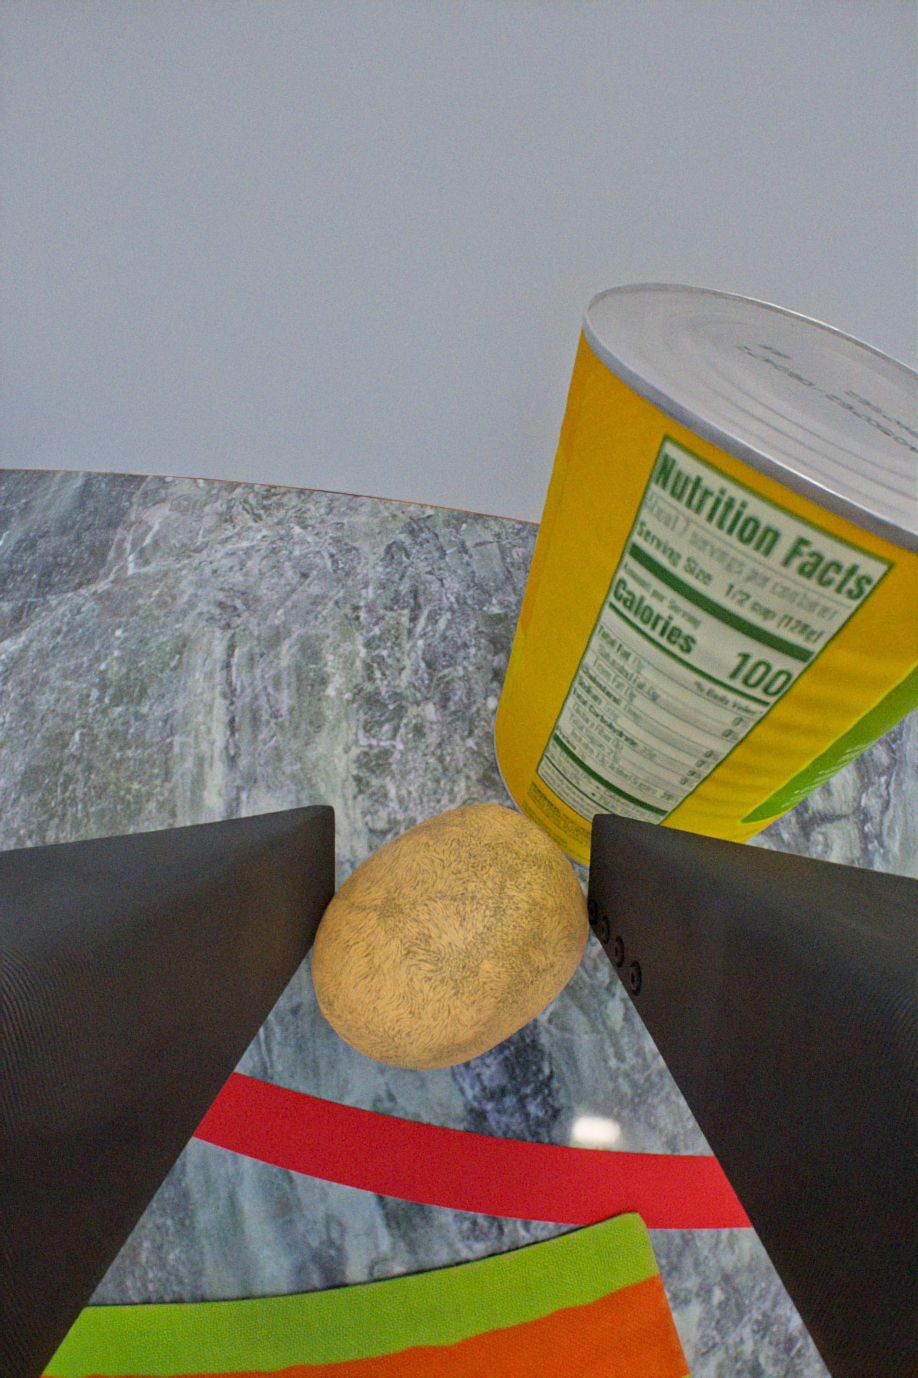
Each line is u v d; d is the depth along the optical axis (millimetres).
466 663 156
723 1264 74
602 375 57
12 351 157
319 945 77
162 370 163
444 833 83
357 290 136
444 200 112
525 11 72
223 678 148
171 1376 54
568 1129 91
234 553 177
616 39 74
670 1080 97
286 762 135
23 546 177
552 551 82
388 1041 67
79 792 125
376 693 148
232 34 78
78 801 123
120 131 97
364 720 143
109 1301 62
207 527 185
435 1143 89
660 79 79
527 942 72
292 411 172
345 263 129
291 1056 97
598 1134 91
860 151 78
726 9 63
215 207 117
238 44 81
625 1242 77
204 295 140
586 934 84
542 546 88
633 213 107
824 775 78
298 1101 91
